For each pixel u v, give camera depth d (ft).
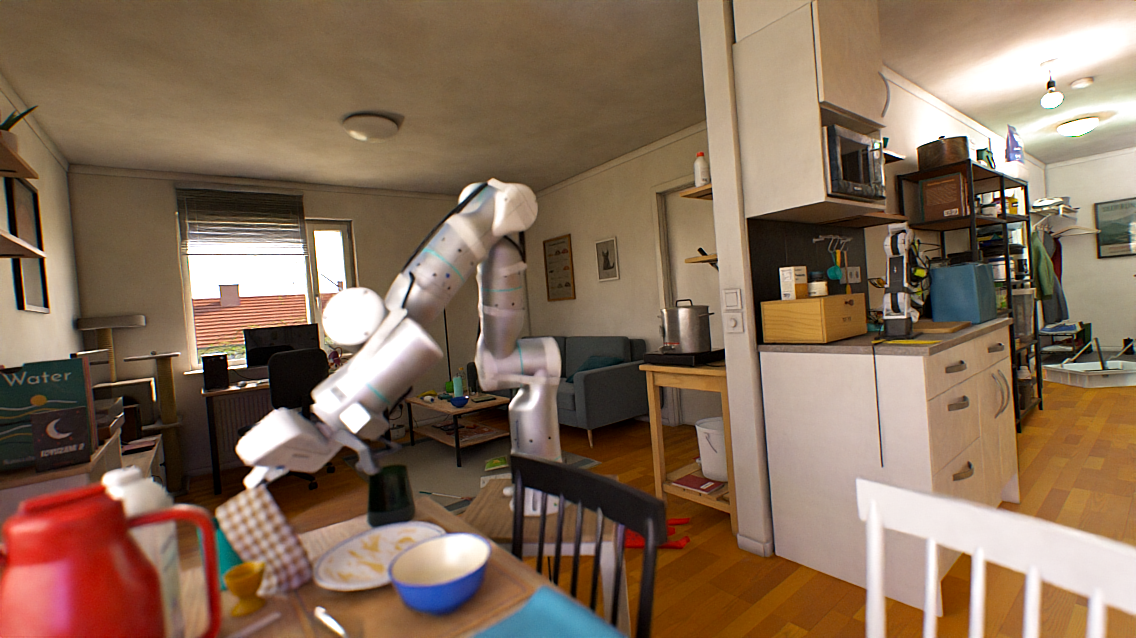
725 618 5.503
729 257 6.796
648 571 2.400
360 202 15.659
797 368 6.275
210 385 11.715
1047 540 1.863
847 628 5.182
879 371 5.518
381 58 8.070
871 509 2.425
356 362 2.484
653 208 13.787
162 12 6.486
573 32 7.773
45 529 1.365
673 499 8.858
